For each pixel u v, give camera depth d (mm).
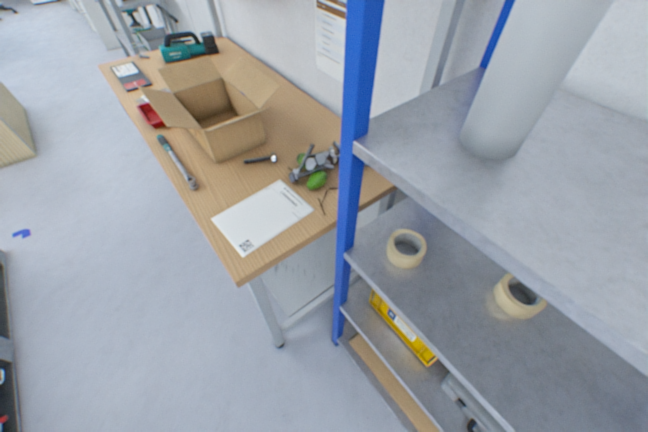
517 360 688
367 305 1186
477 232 430
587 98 675
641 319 348
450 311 762
